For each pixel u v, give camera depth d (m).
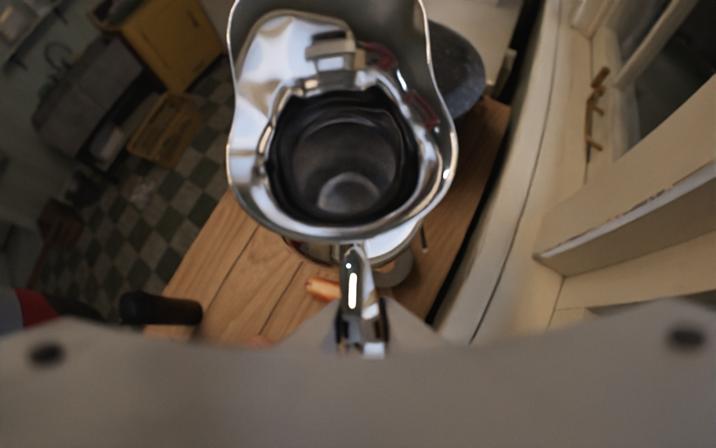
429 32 0.454
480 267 0.315
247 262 0.612
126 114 1.956
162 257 1.612
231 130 0.115
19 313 0.154
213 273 0.612
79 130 1.397
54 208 1.715
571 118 0.376
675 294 0.116
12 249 1.915
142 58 1.574
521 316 0.288
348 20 0.116
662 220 0.129
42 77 1.216
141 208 1.759
